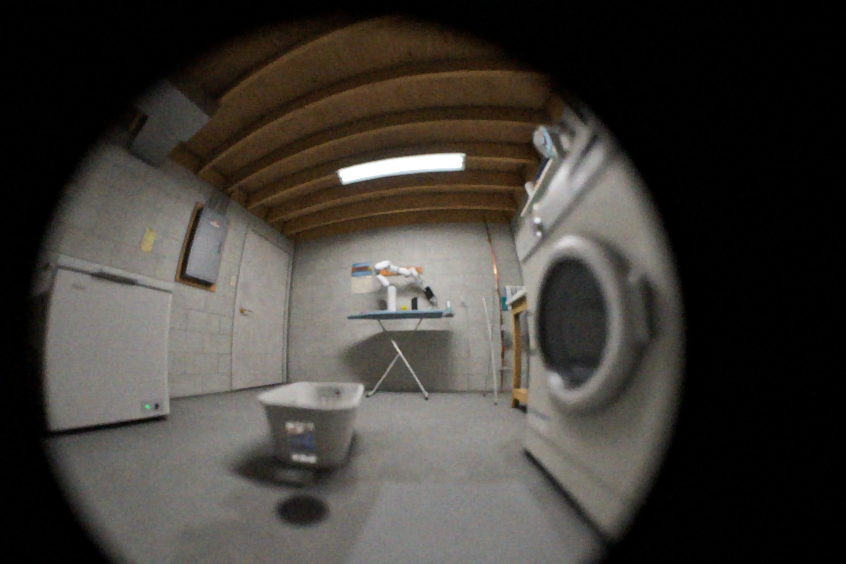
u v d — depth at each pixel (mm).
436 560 267
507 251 2164
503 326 2047
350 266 2860
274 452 820
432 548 303
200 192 1462
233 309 2132
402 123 1075
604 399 252
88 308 492
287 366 3096
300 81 789
